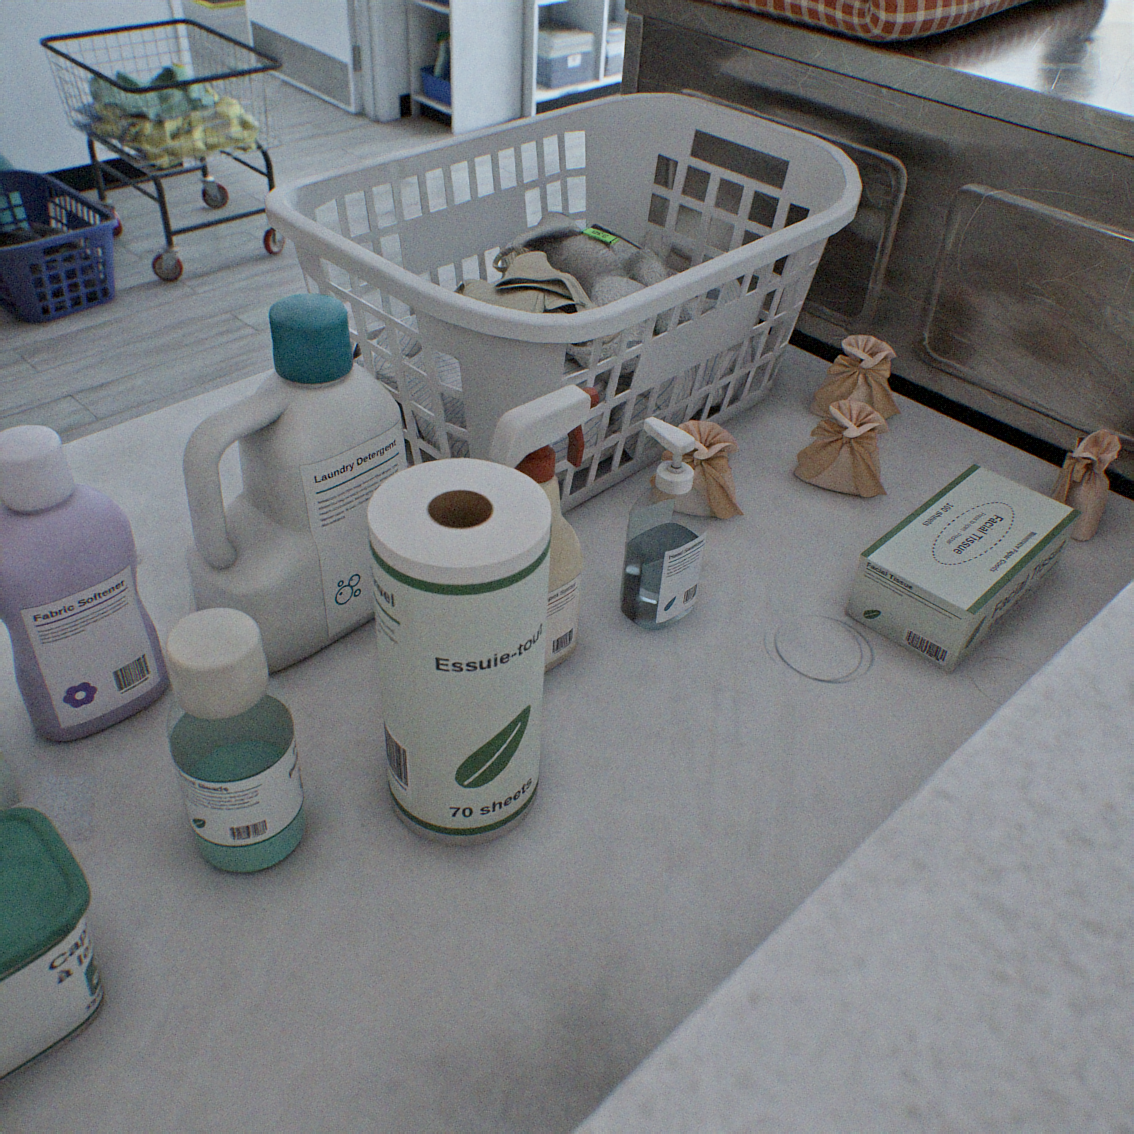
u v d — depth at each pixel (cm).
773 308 125.9
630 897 83.2
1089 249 121.2
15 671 88.7
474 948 79.3
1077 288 123.8
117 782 89.3
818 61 134.6
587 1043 74.4
